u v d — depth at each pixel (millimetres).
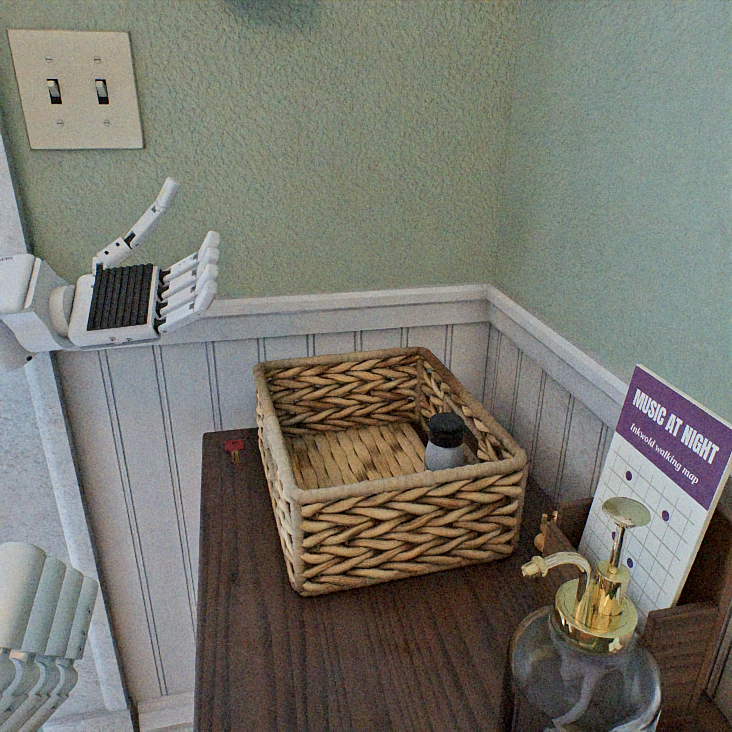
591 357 614
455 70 727
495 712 452
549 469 740
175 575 929
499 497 564
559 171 663
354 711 452
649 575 426
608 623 314
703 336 479
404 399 817
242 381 827
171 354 791
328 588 550
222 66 673
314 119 715
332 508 517
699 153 467
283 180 735
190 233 736
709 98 453
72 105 653
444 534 560
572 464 687
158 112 678
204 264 587
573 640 316
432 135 751
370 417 814
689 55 469
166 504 877
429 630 519
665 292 517
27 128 652
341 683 473
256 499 679
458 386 688
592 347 629
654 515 423
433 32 705
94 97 654
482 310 850
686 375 500
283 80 692
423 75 722
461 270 831
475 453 768
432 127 748
